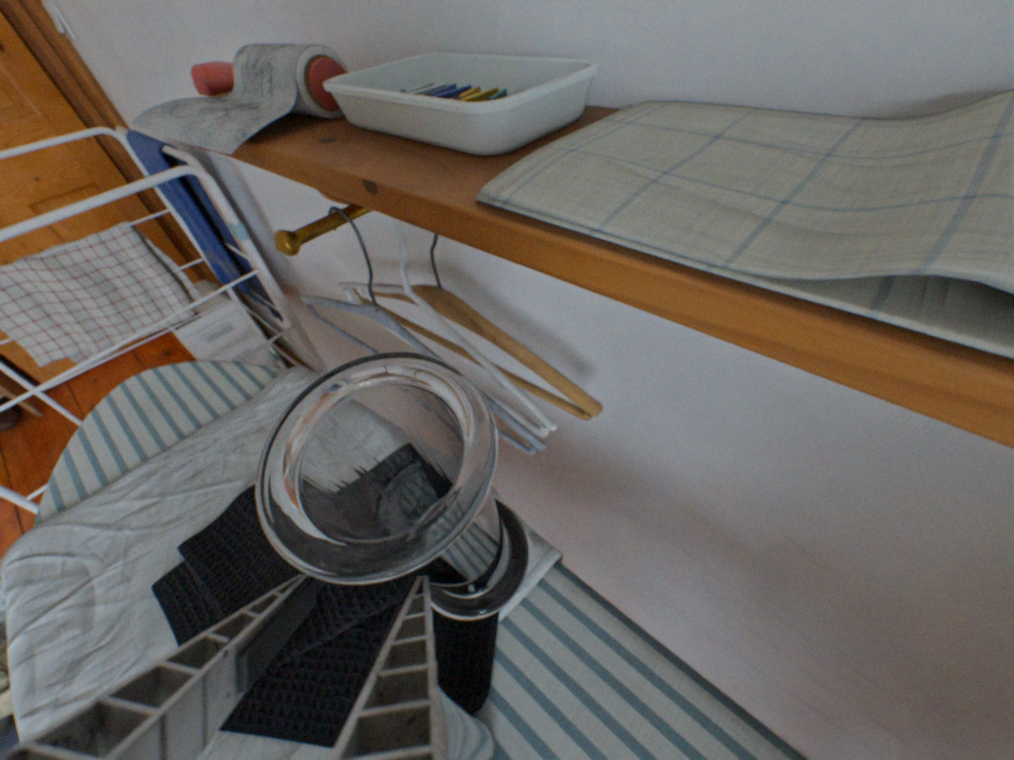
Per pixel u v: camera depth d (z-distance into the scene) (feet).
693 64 0.808
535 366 1.446
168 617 1.259
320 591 1.246
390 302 2.475
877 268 0.368
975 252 0.338
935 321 0.367
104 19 2.795
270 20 1.606
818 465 1.172
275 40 1.662
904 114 0.665
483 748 0.866
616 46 0.877
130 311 3.840
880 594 1.308
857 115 0.701
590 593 1.214
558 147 0.673
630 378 1.474
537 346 1.737
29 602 1.325
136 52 2.770
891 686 1.543
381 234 2.046
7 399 6.367
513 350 1.472
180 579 1.337
